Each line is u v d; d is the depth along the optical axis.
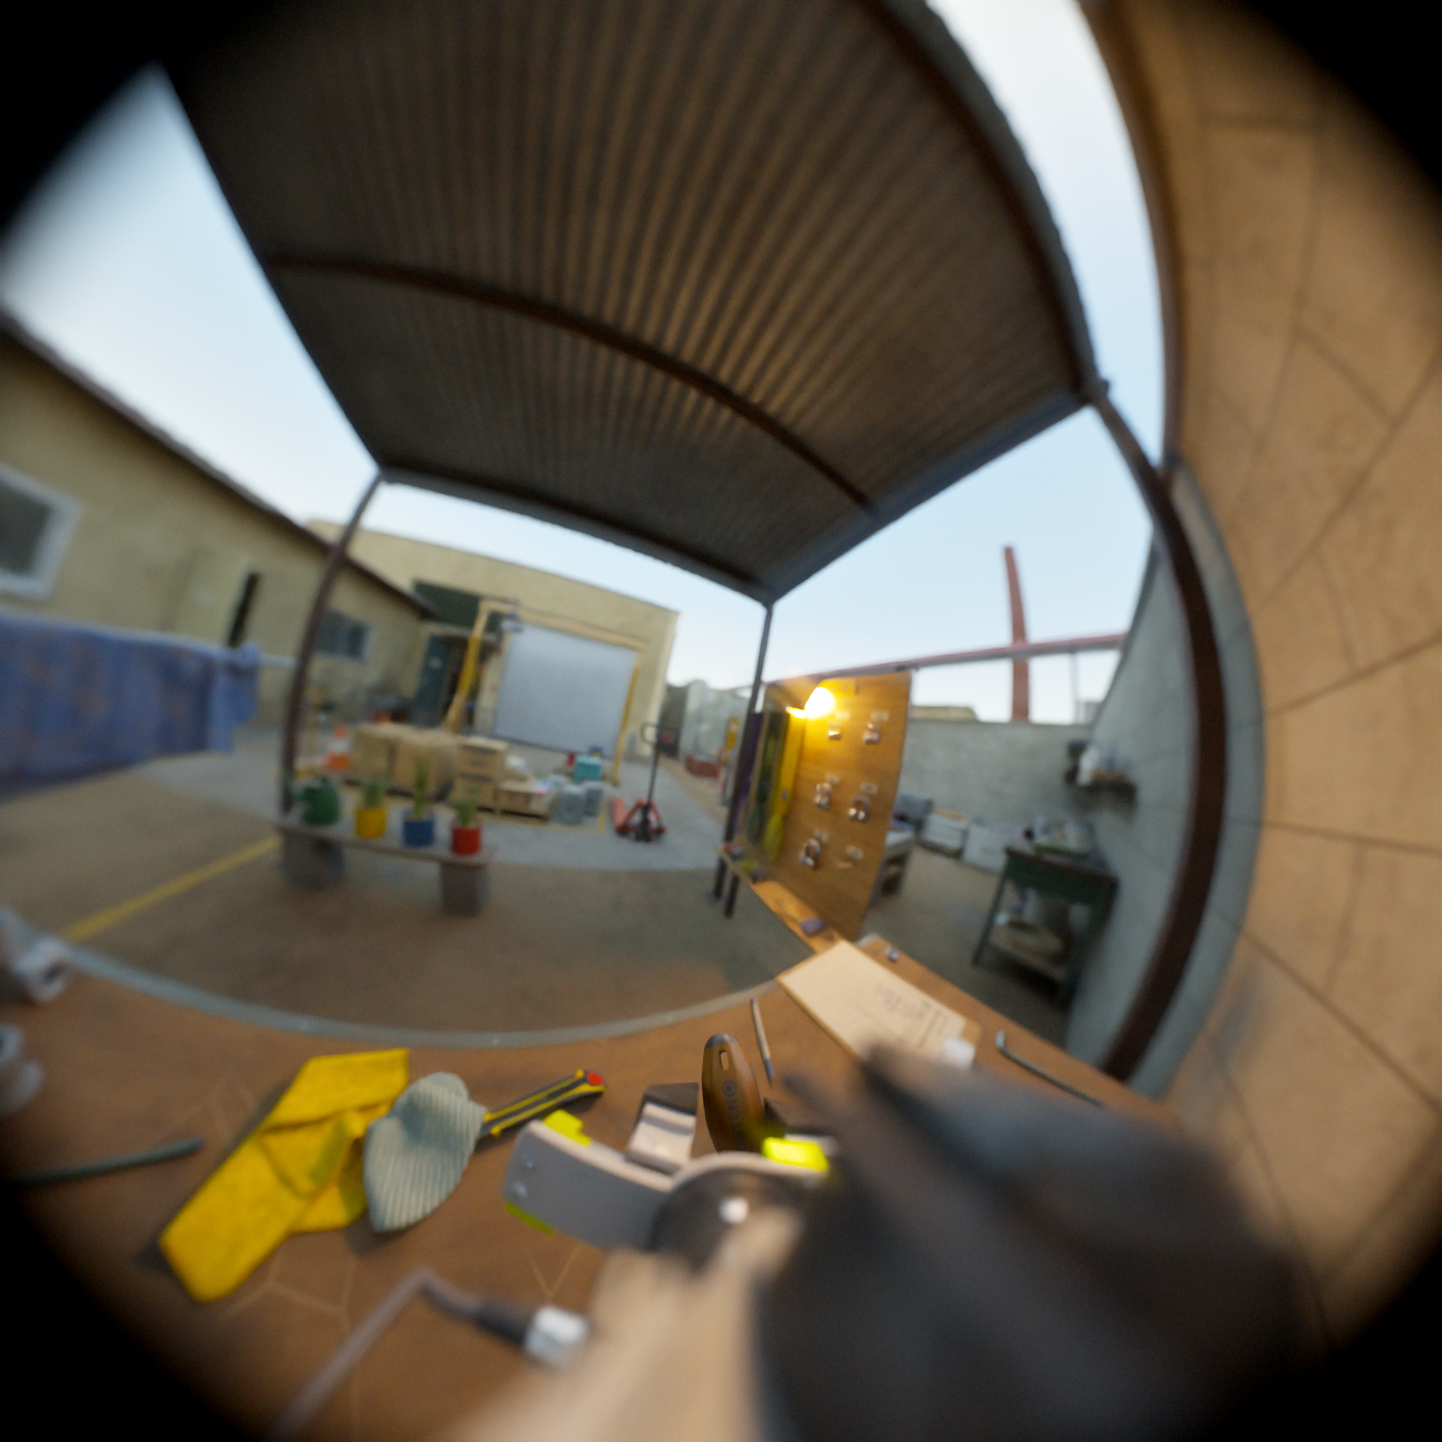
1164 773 0.453
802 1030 0.281
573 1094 0.139
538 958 0.868
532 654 5.533
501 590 4.972
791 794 1.301
